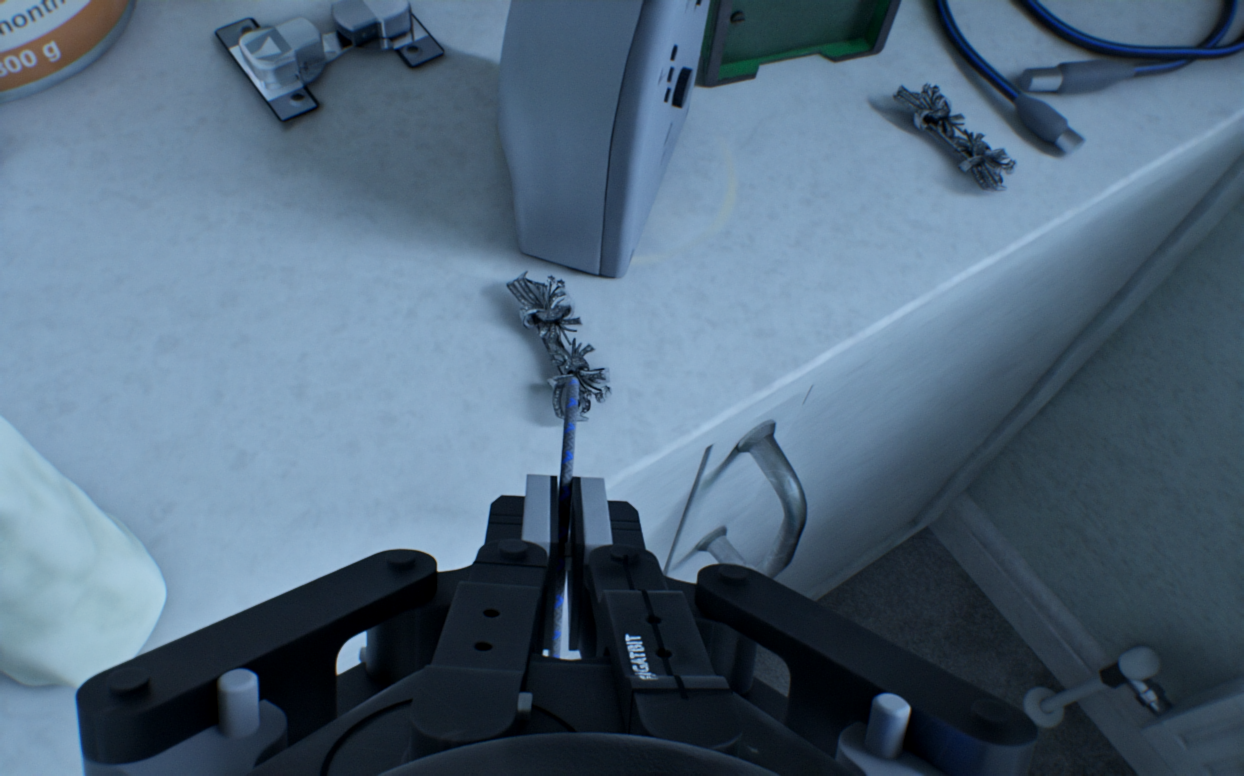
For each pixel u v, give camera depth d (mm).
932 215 411
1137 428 918
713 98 433
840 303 388
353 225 390
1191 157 456
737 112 430
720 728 115
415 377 361
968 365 638
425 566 165
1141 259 693
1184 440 879
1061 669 1180
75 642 284
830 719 148
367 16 424
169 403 350
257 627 143
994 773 130
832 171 418
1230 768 928
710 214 404
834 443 593
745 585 167
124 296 369
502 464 347
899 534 1131
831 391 496
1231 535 885
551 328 365
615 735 84
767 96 436
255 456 343
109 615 293
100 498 332
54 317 363
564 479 209
